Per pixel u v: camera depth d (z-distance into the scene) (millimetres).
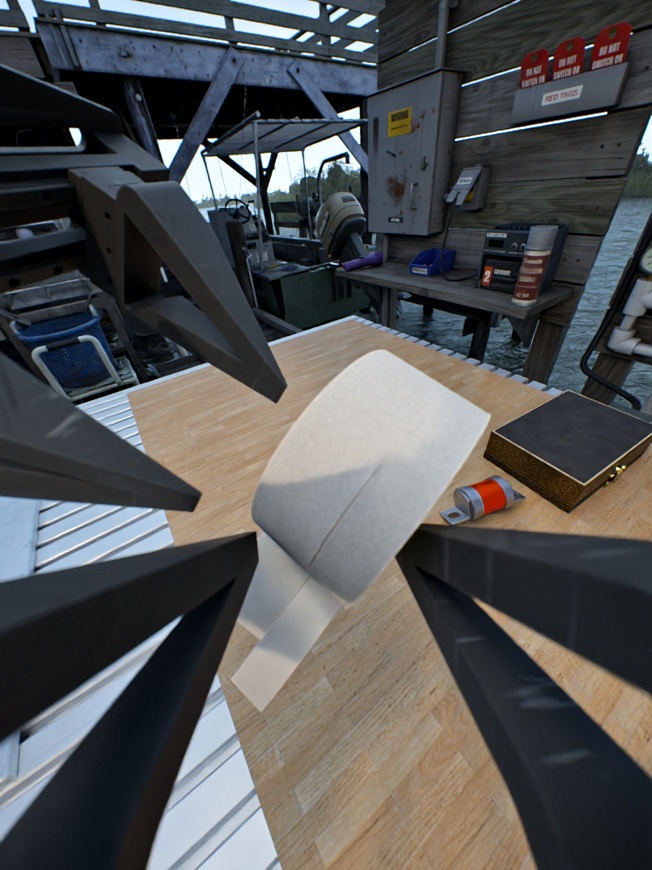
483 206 1142
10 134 4378
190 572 57
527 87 897
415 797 207
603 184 874
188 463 490
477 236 1212
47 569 365
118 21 3293
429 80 1025
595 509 368
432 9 1028
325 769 220
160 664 59
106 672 279
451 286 1147
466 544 55
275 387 114
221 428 557
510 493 356
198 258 100
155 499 76
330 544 71
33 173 89
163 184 100
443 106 1046
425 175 1167
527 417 435
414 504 64
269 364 109
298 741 233
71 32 3152
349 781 215
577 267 999
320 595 102
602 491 387
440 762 219
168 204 98
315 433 72
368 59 4813
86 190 97
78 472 64
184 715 53
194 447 521
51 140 4549
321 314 4018
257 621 105
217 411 602
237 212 4396
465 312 3955
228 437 535
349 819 202
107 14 3231
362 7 4457
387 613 298
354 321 932
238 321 105
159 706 53
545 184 979
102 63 3361
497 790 206
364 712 243
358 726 237
